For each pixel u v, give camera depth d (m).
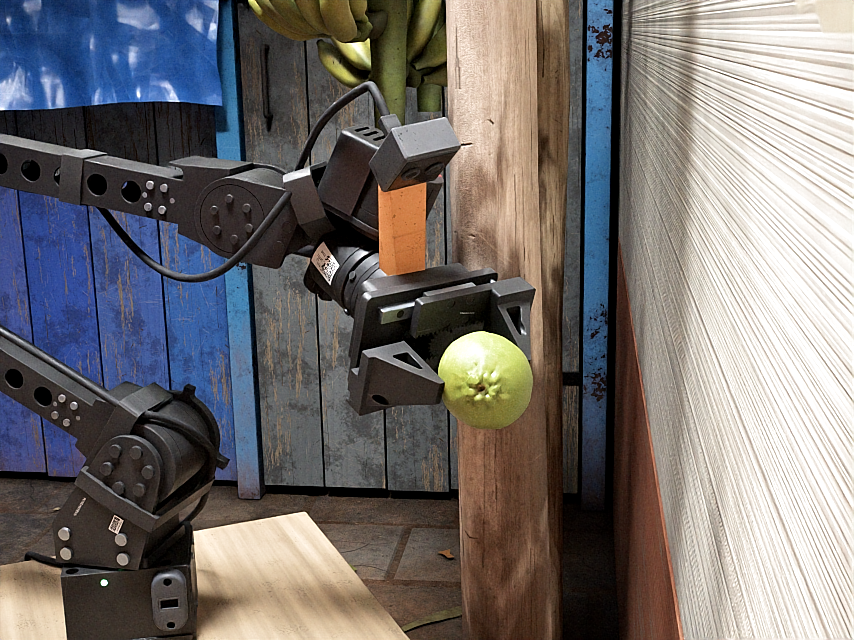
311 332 2.922
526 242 0.817
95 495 0.881
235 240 0.814
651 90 1.464
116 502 0.877
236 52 2.781
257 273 2.904
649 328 1.448
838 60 0.384
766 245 0.531
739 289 0.621
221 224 0.815
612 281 3.280
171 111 2.920
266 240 0.810
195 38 2.676
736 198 0.637
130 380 3.075
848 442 0.364
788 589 0.465
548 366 1.864
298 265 2.885
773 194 0.513
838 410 0.378
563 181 1.806
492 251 0.811
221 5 2.743
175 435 0.885
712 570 0.732
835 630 0.379
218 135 2.818
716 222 0.732
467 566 0.888
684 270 0.958
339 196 0.793
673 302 1.070
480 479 0.858
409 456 2.966
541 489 0.873
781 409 0.486
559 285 1.845
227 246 0.818
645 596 1.414
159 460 0.867
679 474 0.984
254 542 1.101
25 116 2.972
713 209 0.750
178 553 0.927
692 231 0.892
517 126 0.797
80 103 2.760
